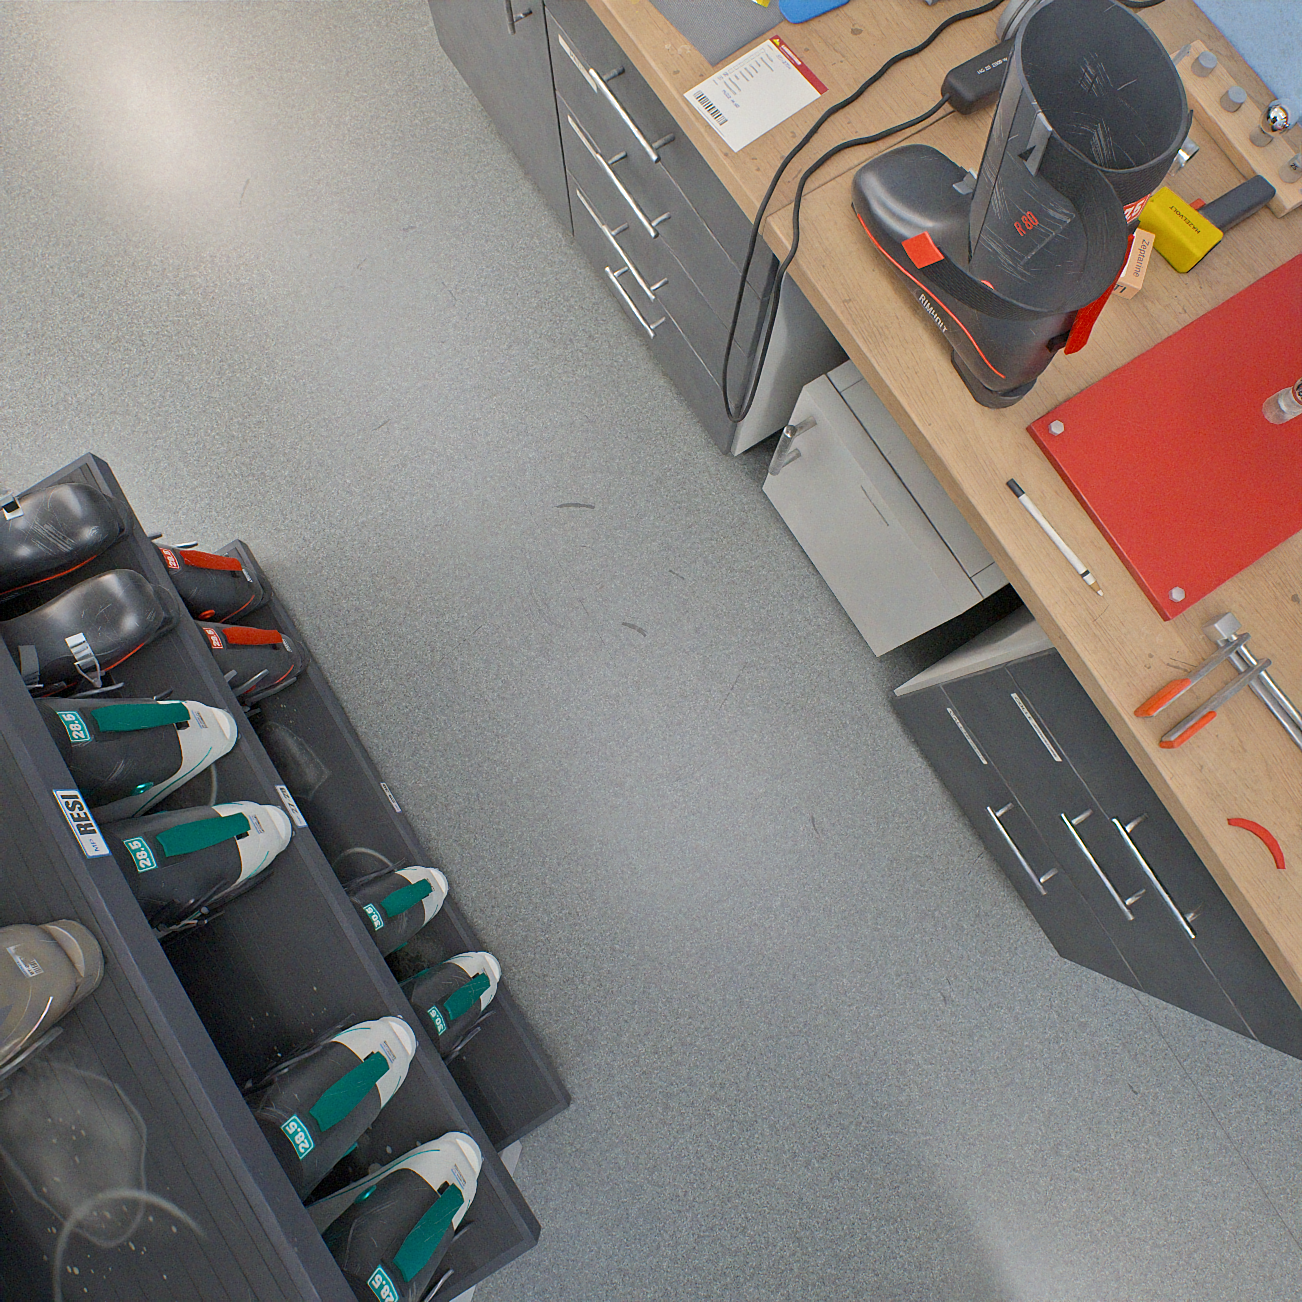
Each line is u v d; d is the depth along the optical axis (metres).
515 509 1.840
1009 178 0.676
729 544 1.831
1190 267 0.938
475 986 1.391
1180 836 0.966
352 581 1.815
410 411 1.872
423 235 1.936
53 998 0.625
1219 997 1.096
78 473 1.225
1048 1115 1.663
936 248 0.601
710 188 1.112
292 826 1.147
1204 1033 1.687
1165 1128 1.659
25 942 0.630
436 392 1.879
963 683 1.294
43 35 2.017
